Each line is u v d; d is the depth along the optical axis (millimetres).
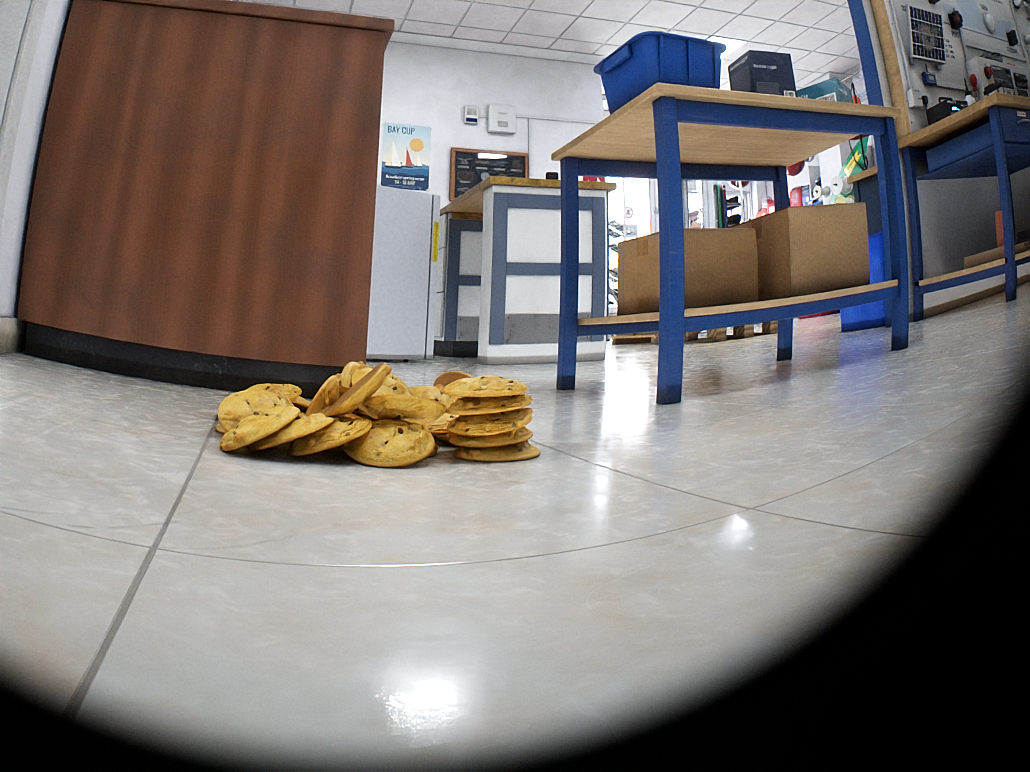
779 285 1406
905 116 2357
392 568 336
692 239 1428
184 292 1340
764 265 1492
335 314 1371
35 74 1377
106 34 1540
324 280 1398
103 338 1285
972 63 2493
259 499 487
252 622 236
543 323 2960
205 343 1303
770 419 748
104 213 1378
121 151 1438
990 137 1843
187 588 268
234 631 222
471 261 3858
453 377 1061
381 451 677
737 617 195
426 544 390
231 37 1585
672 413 974
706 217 8535
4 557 241
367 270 1420
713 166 1903
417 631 238
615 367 2320
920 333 1447
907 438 424
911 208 2224
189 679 166
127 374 1263
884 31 2562
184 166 1449
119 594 239
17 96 1246
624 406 1144
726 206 9082
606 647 198
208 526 391
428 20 7259
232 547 353
